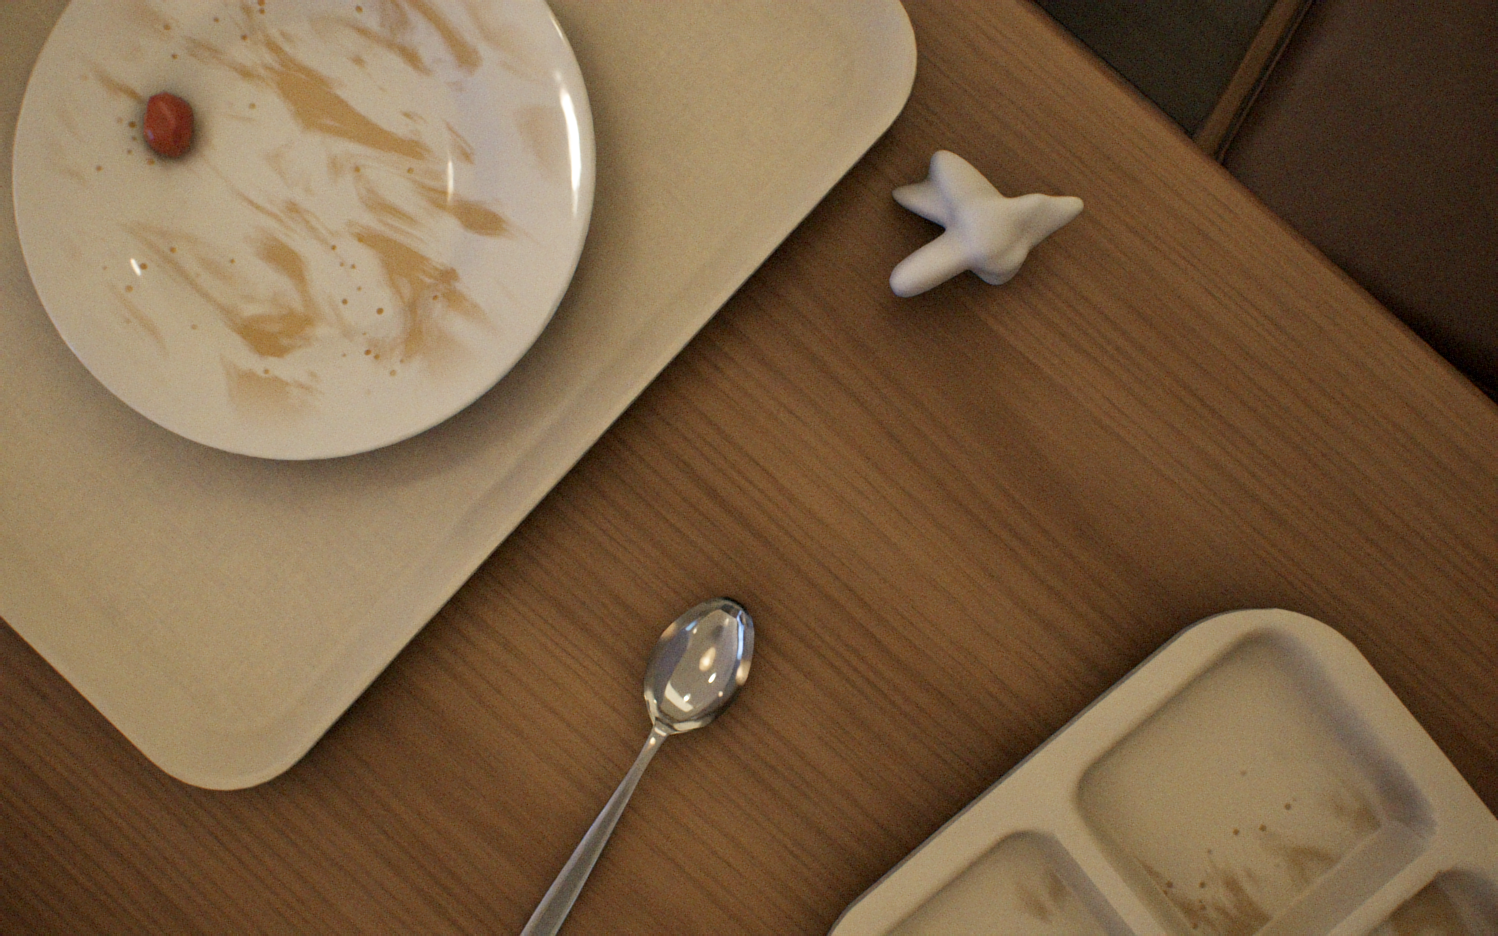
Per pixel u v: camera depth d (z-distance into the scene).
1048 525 0.404
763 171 0.400
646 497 0.404
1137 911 0.381
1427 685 0.403
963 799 0.401
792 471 0.404
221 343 0.384
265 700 0.394
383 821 0.400
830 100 0.401
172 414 0.376
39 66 0.378
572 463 0.385
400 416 0.377
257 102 0.394
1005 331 0.406
